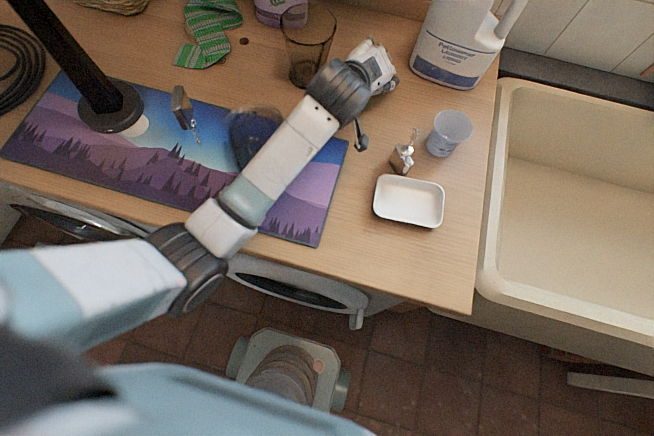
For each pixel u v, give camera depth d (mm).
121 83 626
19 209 961
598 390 1334
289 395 464
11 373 98
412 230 576
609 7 641
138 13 725
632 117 718
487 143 650
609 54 719
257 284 1089
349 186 600
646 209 889
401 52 725
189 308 427
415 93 686
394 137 644
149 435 81
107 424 115
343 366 1315
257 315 1369
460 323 1399
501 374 1335
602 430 1281
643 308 791
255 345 1120
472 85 679
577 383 1286
